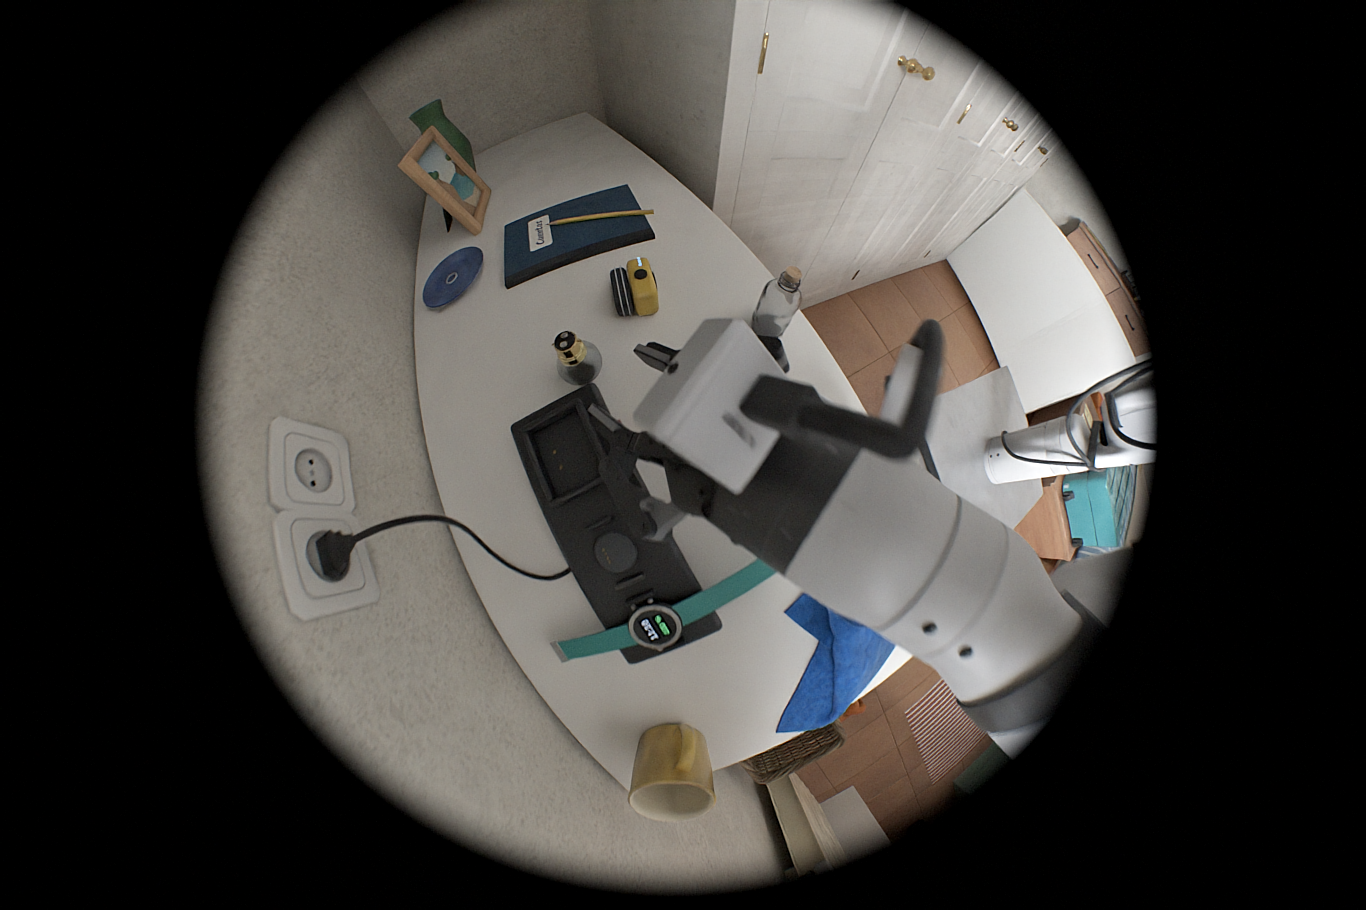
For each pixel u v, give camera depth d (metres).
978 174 0.494
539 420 0.267
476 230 0.375
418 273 0.373
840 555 0.090
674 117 0.364
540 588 0.266
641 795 0.140
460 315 0.344
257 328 0.082
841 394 0.315
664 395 0.075
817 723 0.213
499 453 0.299
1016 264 0.812
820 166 0.428
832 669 0.235
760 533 0.114
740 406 0.077
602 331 0.332
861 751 0.689
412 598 0.178
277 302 0.102
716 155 0.360
